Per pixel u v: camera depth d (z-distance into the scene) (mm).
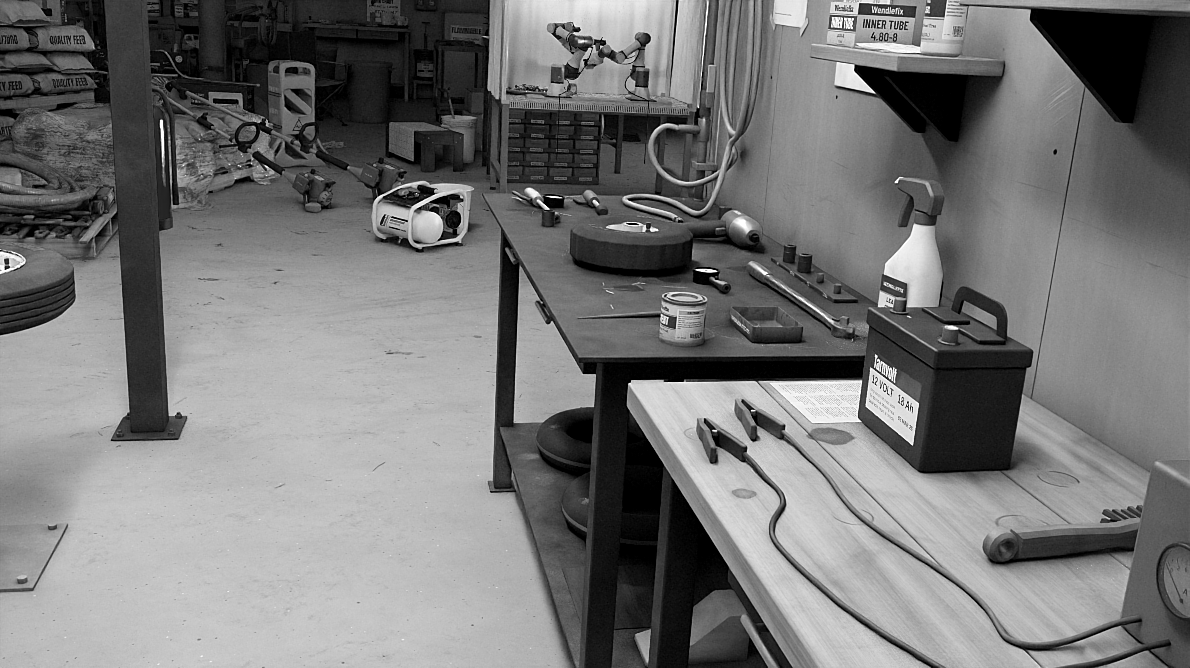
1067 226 1629
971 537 1241
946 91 1894
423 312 5144
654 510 2810
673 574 1672
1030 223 1719
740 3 2940
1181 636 989
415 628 2605
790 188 2675
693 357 1821
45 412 3738
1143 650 997
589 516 1956
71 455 3421
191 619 2588
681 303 1850
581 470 2954
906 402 1437
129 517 3054
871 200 2252
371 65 11805
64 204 5774
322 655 2479
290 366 4321
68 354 4311
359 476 3391
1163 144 1435
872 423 1533
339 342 4644
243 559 2868
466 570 2878
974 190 1875
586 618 1984
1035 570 1175
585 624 1993
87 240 5541
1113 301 1530
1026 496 1357
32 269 2560
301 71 9013
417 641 2553
